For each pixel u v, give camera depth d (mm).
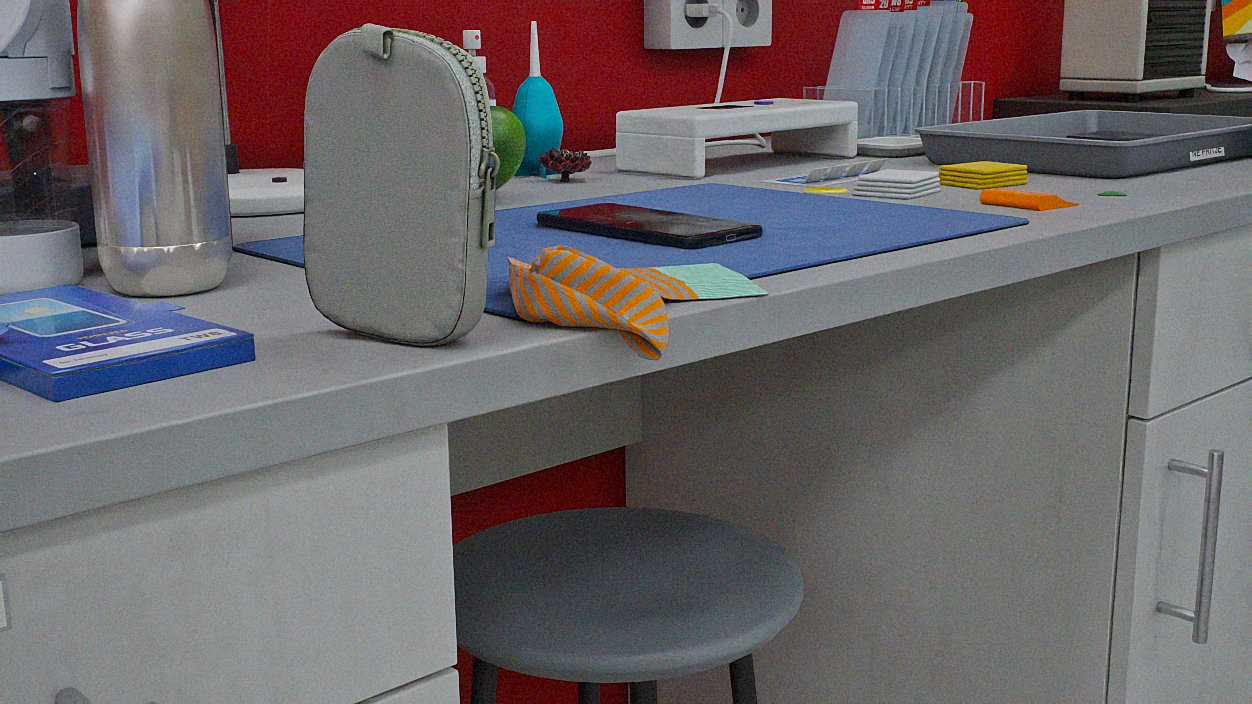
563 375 661
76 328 633
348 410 583
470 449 1421
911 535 1324
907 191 1117
